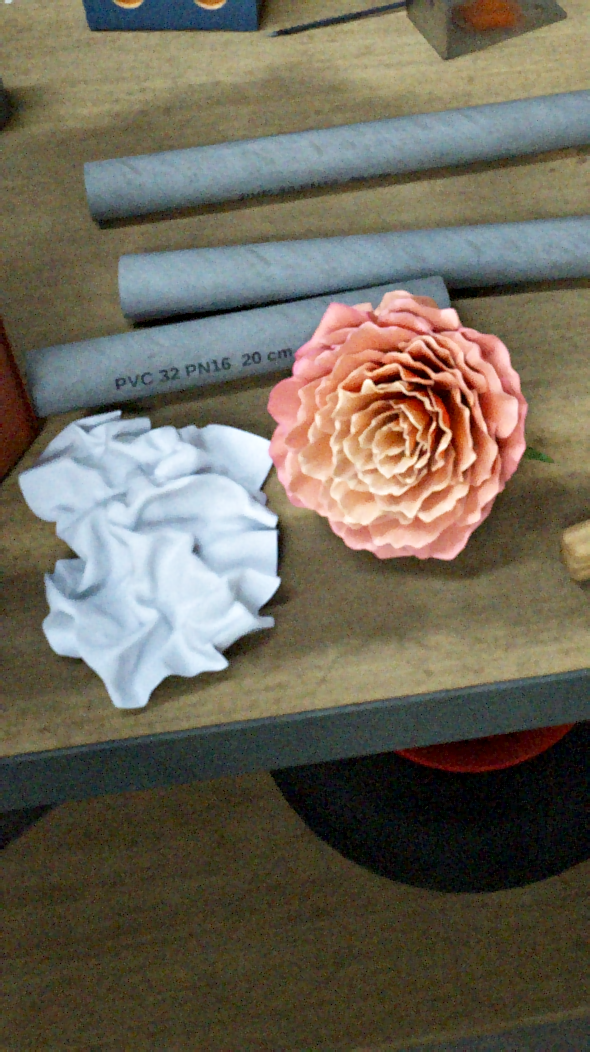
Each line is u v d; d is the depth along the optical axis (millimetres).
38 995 1114
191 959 1134
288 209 783
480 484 613
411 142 786
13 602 611
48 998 1113
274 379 699
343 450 610
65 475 642
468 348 619
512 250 727
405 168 792
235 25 891
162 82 859
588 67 876
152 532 610
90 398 670
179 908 1161
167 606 607
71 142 819
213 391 693
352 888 1175
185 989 1119
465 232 732
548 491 655
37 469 640
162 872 1181
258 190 777
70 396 666
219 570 616
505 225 737
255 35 893
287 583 619
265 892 1171
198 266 713
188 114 838
